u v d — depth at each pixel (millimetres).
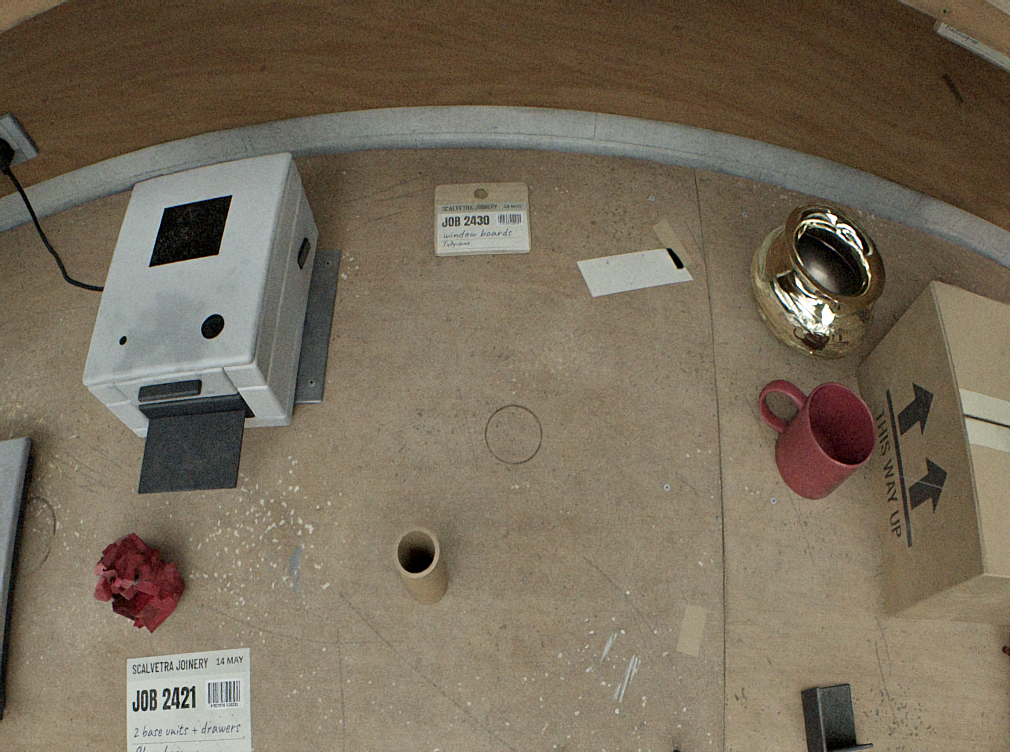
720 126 636
